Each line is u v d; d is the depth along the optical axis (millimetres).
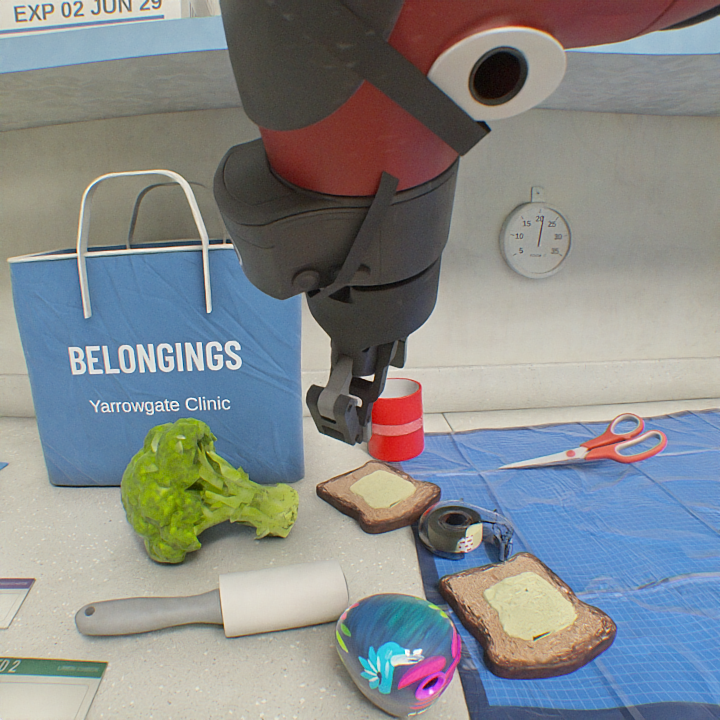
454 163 186
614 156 713
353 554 474
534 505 533
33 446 712
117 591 420
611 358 804
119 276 527
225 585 366
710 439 651
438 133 151
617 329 790
